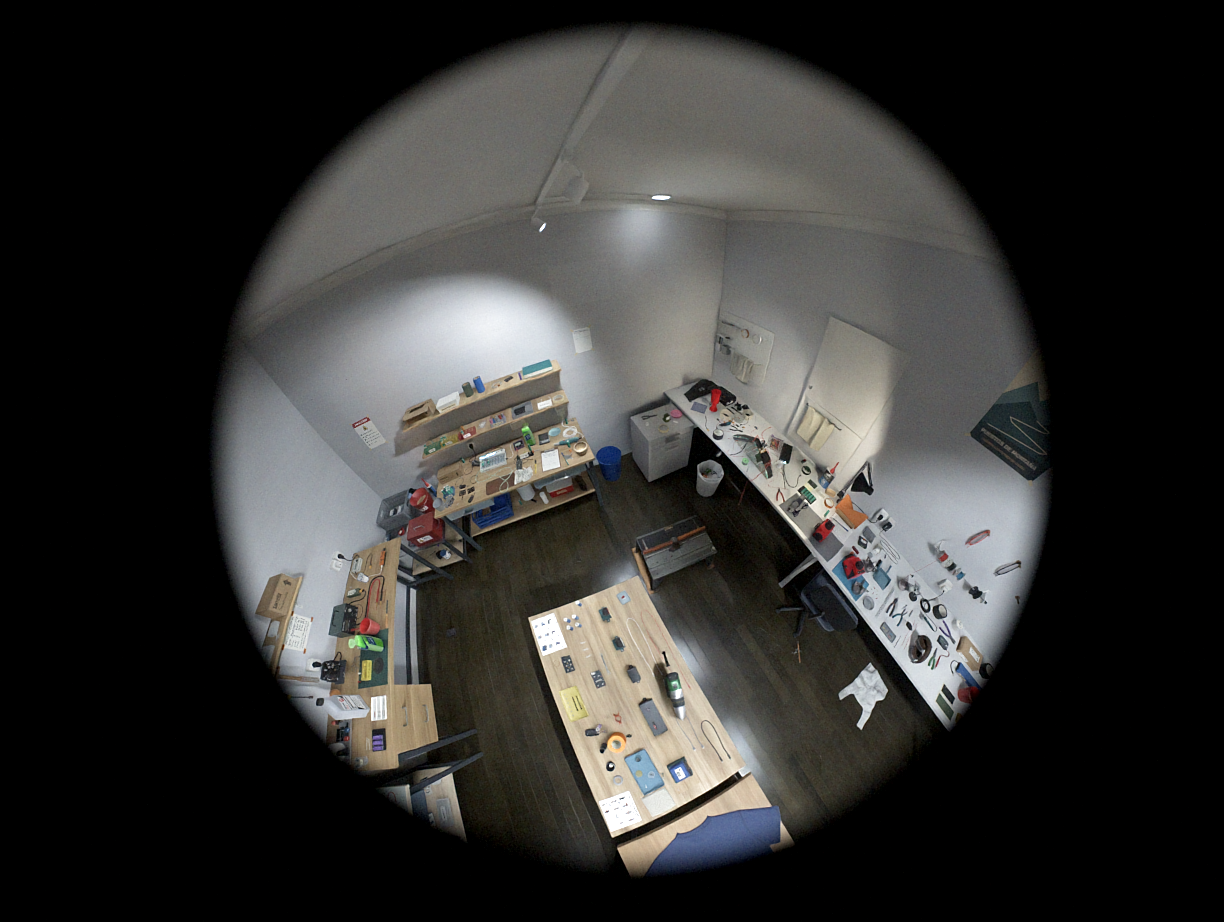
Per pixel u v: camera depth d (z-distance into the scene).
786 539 2.108
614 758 0.627
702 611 1.745
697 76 0.175
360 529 1.372
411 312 1.144
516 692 1.269
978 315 0.457
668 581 1.964
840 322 1.196
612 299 1.796
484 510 2.241
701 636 1.596
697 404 2.461
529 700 1.236
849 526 1.373
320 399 1.031
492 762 0.848
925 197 0.299
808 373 1.631
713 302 2.181
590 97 0.225
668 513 2.456
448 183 0.453
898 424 1.048
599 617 1.147
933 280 0.585
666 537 1.934
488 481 1.865
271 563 0.538
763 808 0.388
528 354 1.796
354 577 1.053
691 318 2.215
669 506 2.513
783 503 1.601
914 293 0.702
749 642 1.500
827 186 0.533
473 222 0.978
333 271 0.661
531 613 1.765
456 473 1.867
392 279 0.947
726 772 0.539
